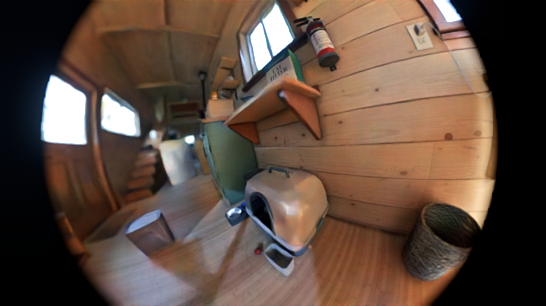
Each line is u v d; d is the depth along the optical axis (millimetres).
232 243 451
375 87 257
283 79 254
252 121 911
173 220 607
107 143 552
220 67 997
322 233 425
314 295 138
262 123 878
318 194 419
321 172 547
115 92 659
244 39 883
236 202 912
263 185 475
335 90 390
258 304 131
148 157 1446
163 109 3356
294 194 365
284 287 194
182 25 873
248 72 926
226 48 1169
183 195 1112
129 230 194
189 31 905
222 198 1011
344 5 179
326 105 445
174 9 534
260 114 672
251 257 358
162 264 205
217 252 379
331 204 520
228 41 1081
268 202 400
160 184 1458
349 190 426
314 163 574
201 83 2397
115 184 581
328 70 382
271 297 158
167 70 1788
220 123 861
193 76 2411
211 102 798
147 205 771
